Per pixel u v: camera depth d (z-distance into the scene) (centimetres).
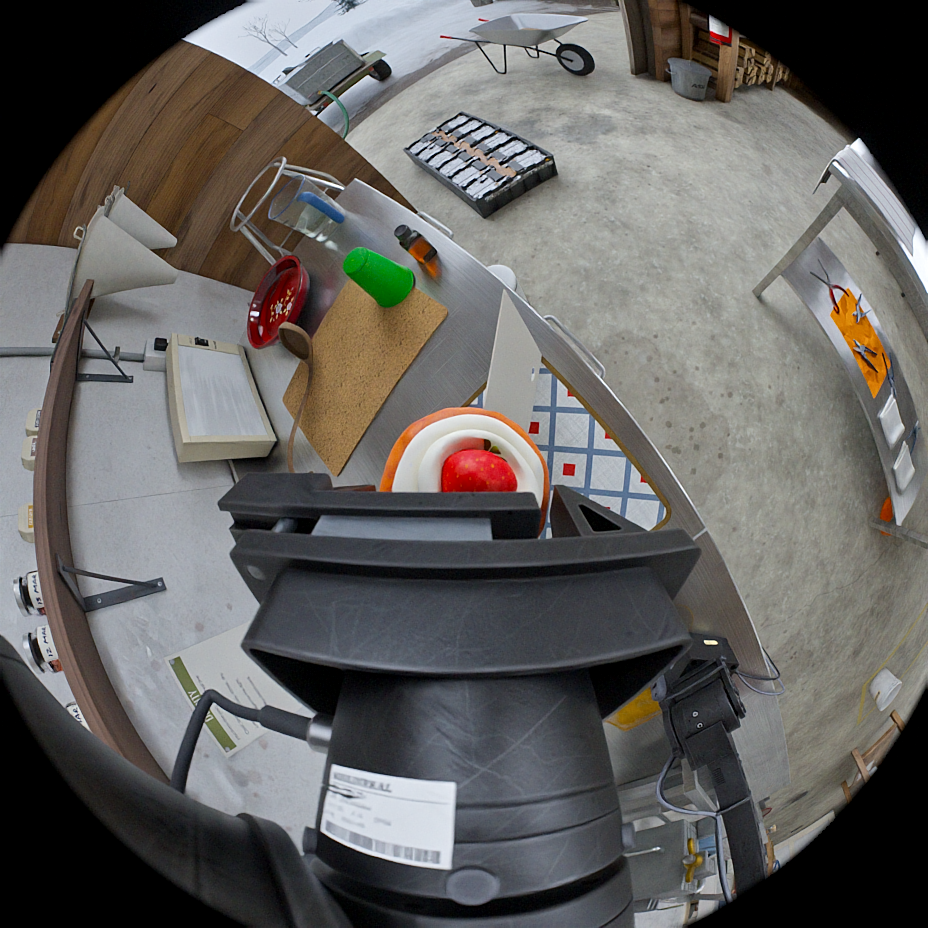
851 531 59.9
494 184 107.3
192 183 44.7
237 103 27.3
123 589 24.3
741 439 89.8
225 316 84.8
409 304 44.8
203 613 35.5
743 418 88.7
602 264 106.4
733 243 77.5
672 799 21.2
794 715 61.1
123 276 31.2
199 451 44.4
